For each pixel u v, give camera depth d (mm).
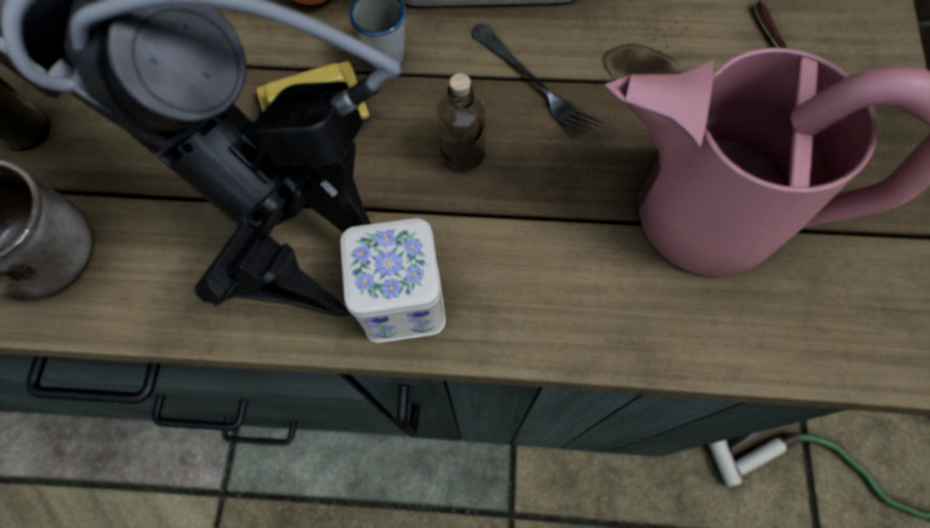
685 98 389
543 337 487
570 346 484
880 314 487
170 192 542
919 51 572
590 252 512
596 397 655
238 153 370
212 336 495
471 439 1214
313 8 610
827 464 1299
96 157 556
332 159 341
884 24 584
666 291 498
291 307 501
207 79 307
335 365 484
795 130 387
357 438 1340
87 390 624
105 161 555
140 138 363
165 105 296
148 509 1301
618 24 593
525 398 698
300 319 498
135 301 507
